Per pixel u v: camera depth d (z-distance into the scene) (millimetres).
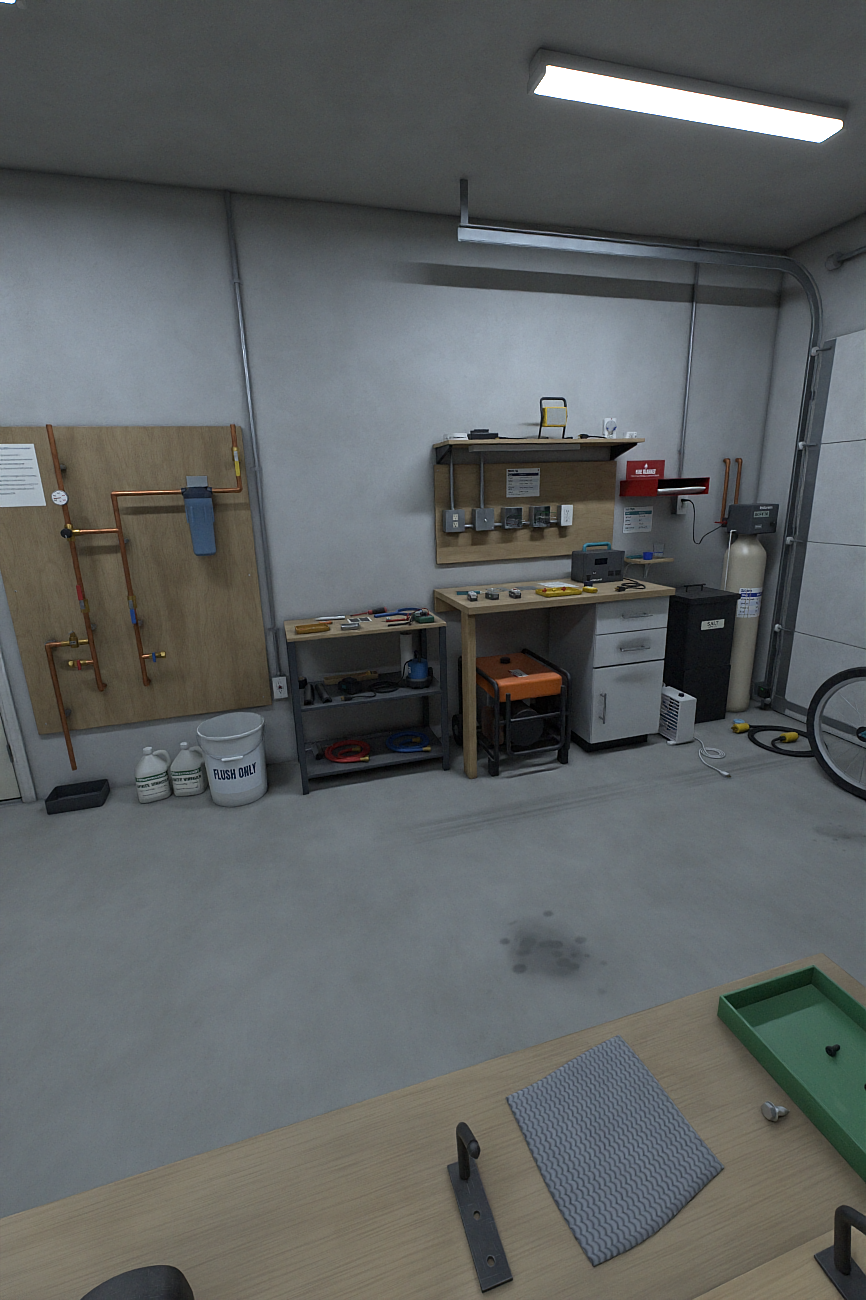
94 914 1981
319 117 1936
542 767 2916
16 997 1657
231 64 1686
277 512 2755
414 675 2823
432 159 2202
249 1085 1386
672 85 1793
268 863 2225
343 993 1633
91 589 2590
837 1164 427
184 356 2486
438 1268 377
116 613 2644
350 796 2699
